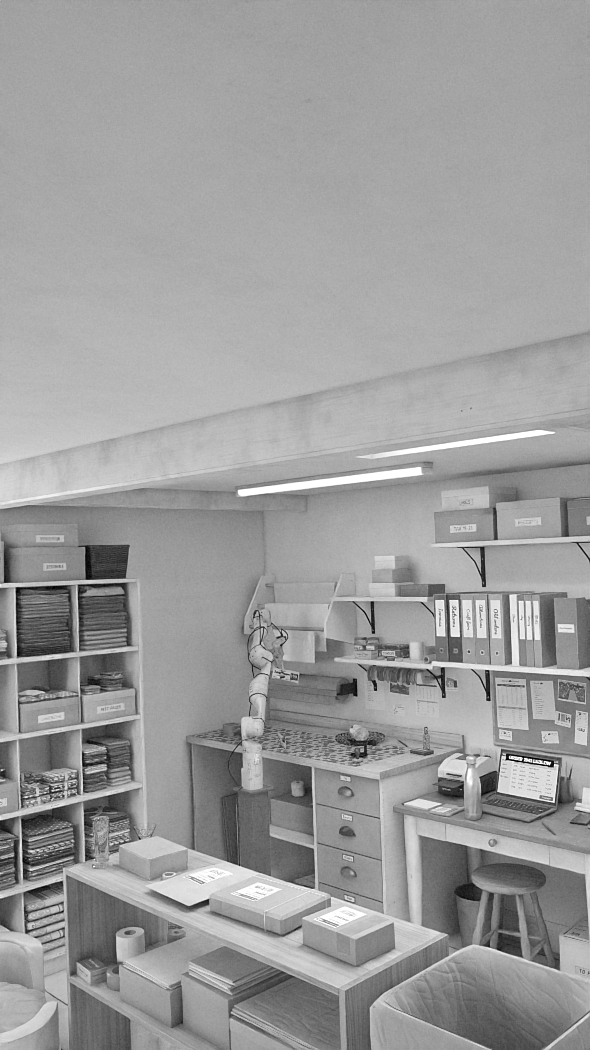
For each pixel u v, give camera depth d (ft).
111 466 8.951
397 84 2.446
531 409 5.540
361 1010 6.934
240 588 17.508
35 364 5.634
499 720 13.968
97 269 3.892
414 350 5.612
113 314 4.593
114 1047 10.119
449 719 14.719
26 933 12.932
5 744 13.174
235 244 3.651
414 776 13.513
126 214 3.296
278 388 6.687
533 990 7.067
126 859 9.774
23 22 2.098
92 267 3.864
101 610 14.074
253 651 14.515
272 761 15.381
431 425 6.095
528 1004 7.086
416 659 14.858
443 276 4.153
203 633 16.790
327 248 3.734
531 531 12.634
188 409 7.445
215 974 8.346
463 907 13.254
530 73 2.405
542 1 2.083
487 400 5.772
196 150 2.804
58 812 14.102
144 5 2.054
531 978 7.103
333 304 4.553
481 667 13.050
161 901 8.795
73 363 5.647
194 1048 8.208
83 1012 9.870
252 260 3.851
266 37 2.203
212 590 17.005
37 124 2.595
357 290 4.330
